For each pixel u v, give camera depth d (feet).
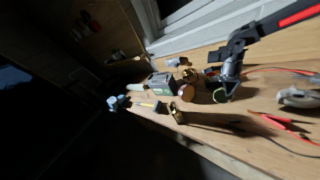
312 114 1.363
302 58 1.831
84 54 6.418
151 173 4.046
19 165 9.290
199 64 2.619
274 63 1.990
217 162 2.923
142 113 2.532
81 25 4.172
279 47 1.828
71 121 10.827
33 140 11.646
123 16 2.836
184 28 2.499
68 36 5.622
